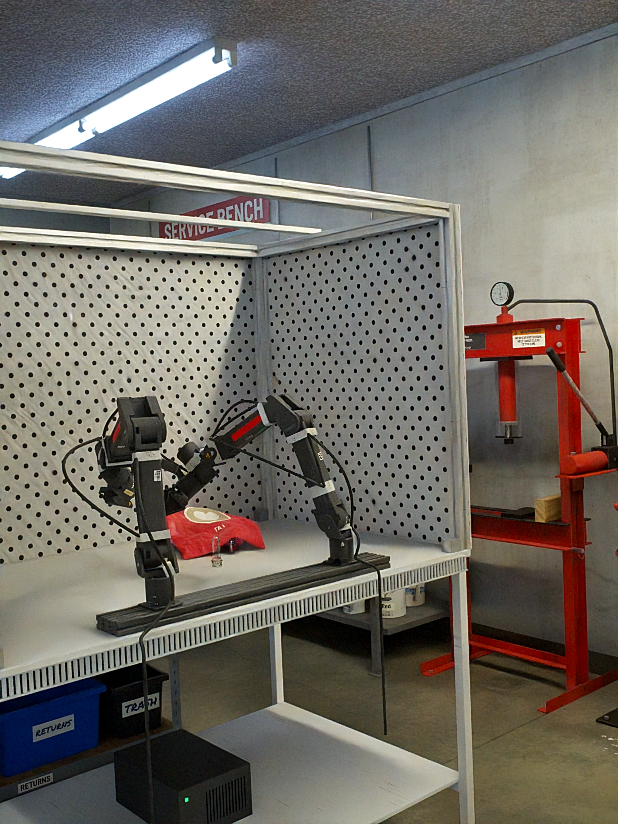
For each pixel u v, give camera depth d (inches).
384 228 102.02
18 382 99.94
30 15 131.05
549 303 156.93
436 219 95.48
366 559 88.57
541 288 158.00
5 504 99.00
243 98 174.85
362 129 189.70
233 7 131.28
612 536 150.20
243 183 77.16
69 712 119.58
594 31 146.46
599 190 148.25
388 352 104.85
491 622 171.02
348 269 109.16
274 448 122.25
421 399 101.34
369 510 108.87
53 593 84.91
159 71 154.74
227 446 88.96
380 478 107.10
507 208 162.53
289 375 118.99
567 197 152.93
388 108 182.64
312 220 203.70
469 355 154.97
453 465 96.78
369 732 133.42
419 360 101.22
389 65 159.36
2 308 98.70
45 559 101.37
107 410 107.24
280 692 123.10
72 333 104.21
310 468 87.48
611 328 148.07
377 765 102.33
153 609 72.25
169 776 89.60
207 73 149.08
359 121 189.26
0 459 98.61
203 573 90.75
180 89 155.84
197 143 207.23
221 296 118.22
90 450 105.78
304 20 137.28
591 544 153.37
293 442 88.00
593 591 153.61
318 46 148.54
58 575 92.71
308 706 144.80
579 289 152.21
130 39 141.97
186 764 92.20
